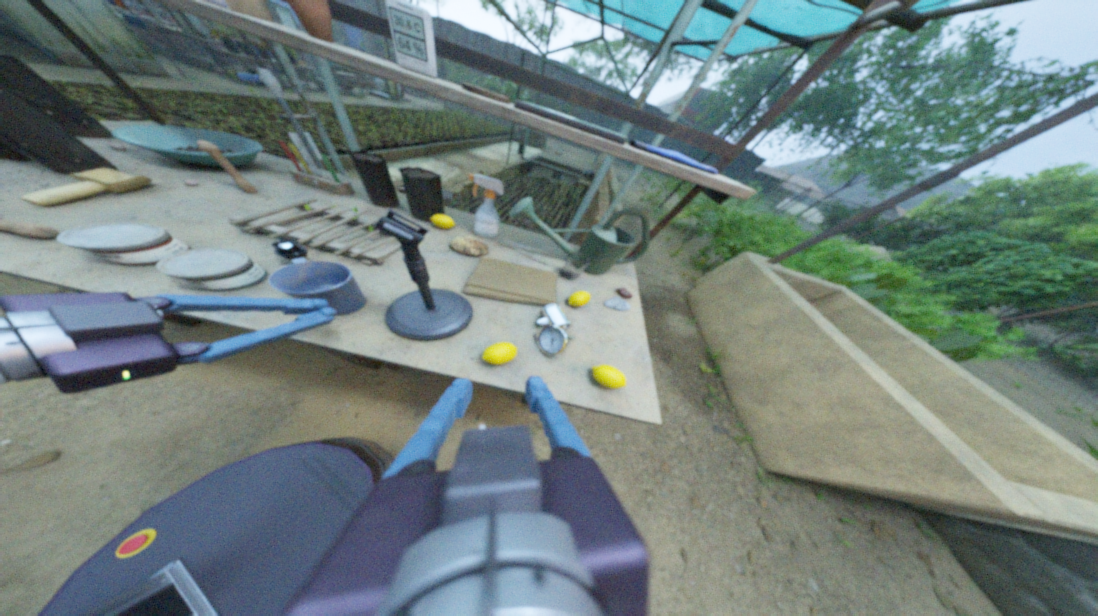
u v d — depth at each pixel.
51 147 0.434
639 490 0.924
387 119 3.792
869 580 0.898
